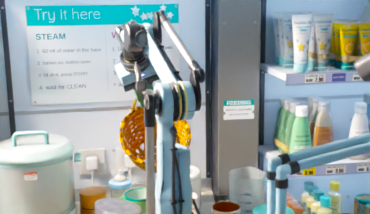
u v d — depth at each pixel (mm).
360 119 1725
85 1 1728
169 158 963
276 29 1790
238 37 1726
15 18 1703
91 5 1726
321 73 1634
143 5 1753
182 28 1796
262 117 1898
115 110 1812
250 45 1738
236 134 1790
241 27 1722
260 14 1831
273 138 1862
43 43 1725
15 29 1710
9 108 1748
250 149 1808
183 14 1787
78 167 1830
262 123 1903
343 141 1061
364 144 1027
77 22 1729
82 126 1804
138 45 1136
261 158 1928
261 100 1885
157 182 996
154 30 1157
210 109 1867
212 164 1897
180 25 1793
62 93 1765
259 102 1890
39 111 1770
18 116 1763
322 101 1755
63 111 1783
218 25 1712
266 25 1842
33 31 1713
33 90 1748
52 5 1707
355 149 1018
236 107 1771
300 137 1695
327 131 1756
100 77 1775
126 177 1865
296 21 1630
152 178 930
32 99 1753
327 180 1994
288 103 1775
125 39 1160
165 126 952
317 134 1760
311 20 1639
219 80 1744
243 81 1758
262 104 1889
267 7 1830
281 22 1748
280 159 1025
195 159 1894
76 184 1840
